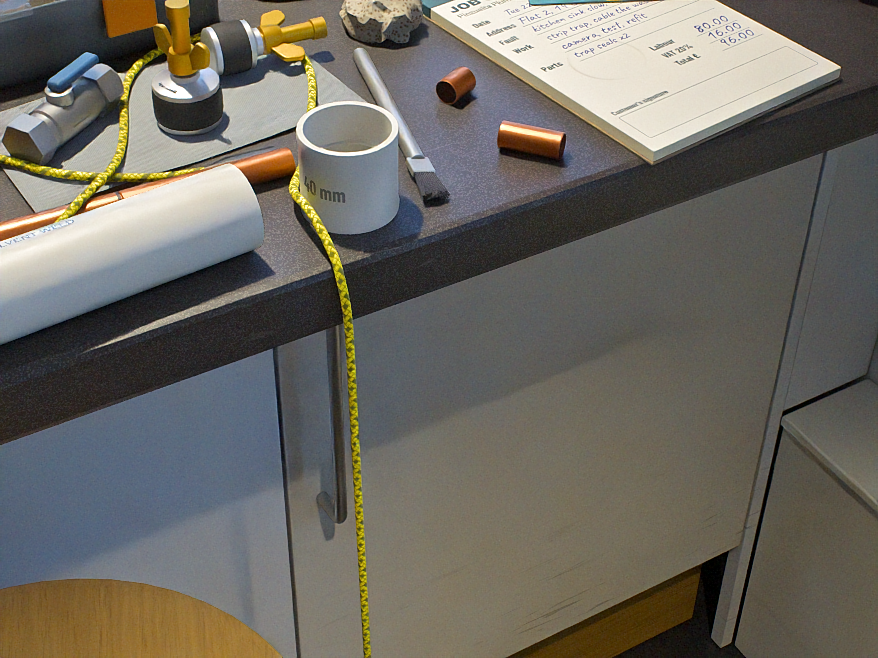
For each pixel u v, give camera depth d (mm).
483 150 784
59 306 647
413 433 1160
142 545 1072
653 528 1433
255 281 695
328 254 703
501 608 1372
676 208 1171
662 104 807
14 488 977
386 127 727
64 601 868
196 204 674
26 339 660
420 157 766
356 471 775
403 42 870
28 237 648
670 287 1226
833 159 1243
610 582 1448
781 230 1262
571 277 1152
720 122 795
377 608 1269
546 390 1218
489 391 1180
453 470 1214
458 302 1100
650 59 845
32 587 877
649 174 784
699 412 1358
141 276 665
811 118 829
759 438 1440
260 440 1074
